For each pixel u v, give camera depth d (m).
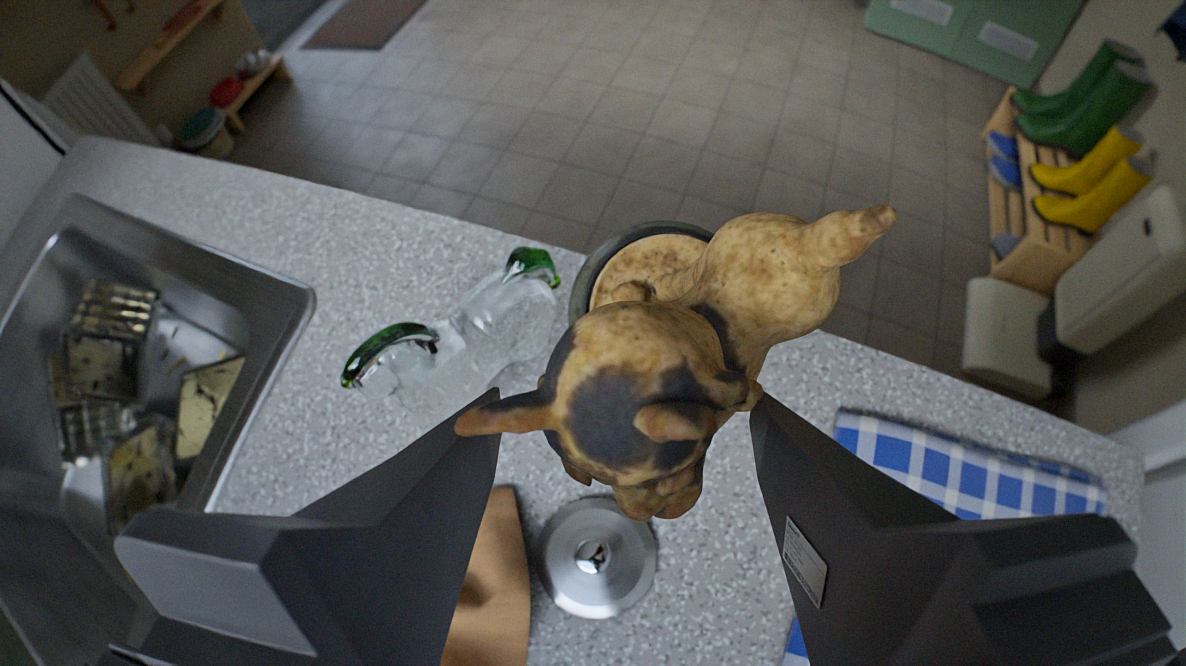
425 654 0.086
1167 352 0.811
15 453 0.415
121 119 1.311
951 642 0.051
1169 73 0.842
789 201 1.495
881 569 0.068
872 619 0.070
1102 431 0.986
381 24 1.995
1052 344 1.120
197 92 1.653
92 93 1.153
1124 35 1.043
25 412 0.427
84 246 0.460
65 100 1.064
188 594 0.051
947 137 1.604
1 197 0.431
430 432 0.101
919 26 1.724
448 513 0.095
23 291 0.400
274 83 1.904
